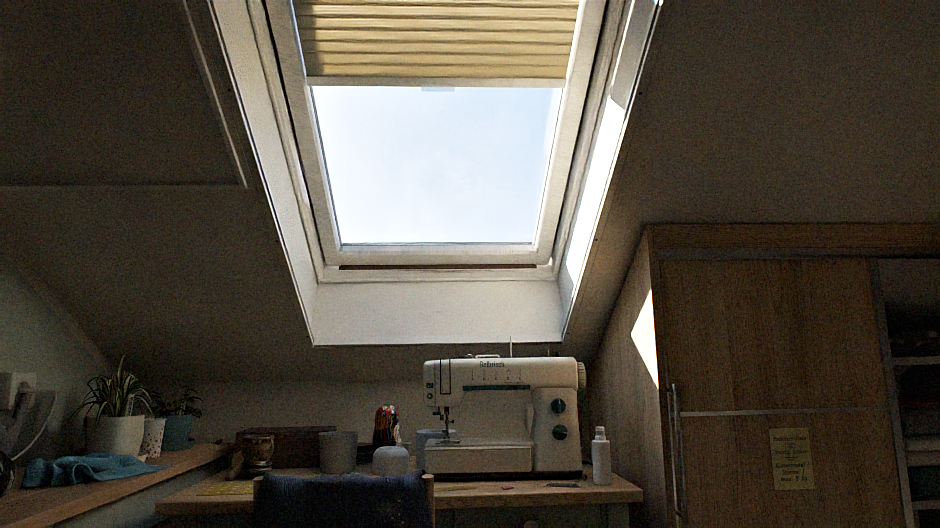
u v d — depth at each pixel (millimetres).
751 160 1222
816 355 1356
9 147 1118
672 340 1346
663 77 1061
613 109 1289
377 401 1861
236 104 1067
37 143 1114
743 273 1385
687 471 1292
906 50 1034
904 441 1400
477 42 1311
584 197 1550
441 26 1281
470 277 1891
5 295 1301
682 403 1319
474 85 1389
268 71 1291
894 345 1447
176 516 1223
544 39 1306
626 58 1197
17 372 1276
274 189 1376
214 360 1744
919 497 1385
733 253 1346
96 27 944
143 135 1112
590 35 1306
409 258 1870
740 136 1172
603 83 1345
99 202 1239
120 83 1024
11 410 1315
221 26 979
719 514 1278
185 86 1035
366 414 1852
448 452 1392
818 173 1258
